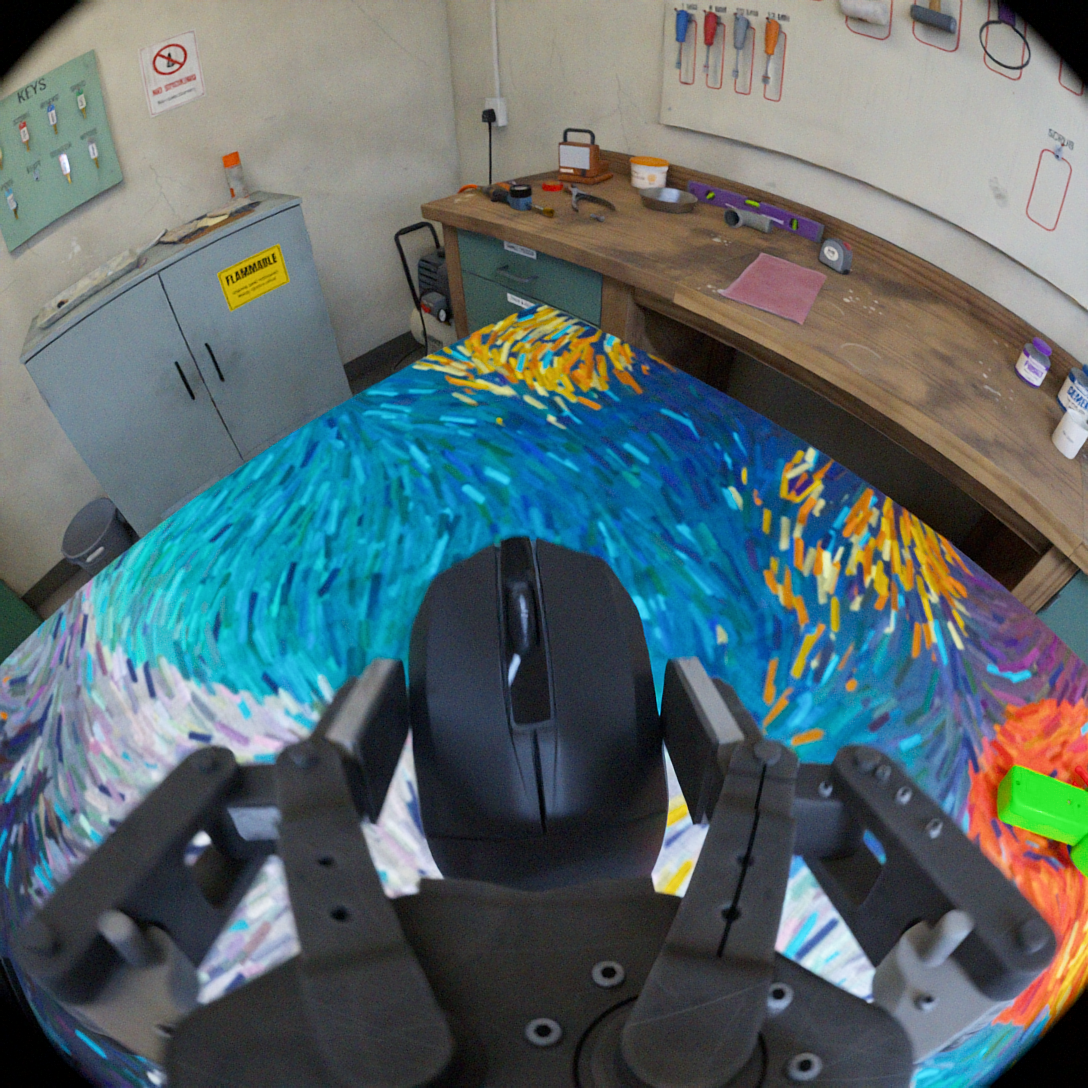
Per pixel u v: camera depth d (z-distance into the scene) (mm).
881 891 56
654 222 1039
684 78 983
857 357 692
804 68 750
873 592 454
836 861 73
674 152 1210
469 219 1097
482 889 57
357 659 430
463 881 59
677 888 309
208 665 422
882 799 64
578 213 1075
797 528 506
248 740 380
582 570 138
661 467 562
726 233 1014
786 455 573
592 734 108
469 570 139
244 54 955
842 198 958
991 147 555
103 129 784
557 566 137
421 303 1841
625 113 1215
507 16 1158
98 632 439
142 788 340
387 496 546
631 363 687
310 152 1398
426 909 52
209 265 1091
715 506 526
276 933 280
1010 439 585
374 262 1909
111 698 392
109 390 1058
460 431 606
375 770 95
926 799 61
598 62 1127
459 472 564
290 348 1450
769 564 480
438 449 588
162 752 365
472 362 697
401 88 1433
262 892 300
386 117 1489
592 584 134
